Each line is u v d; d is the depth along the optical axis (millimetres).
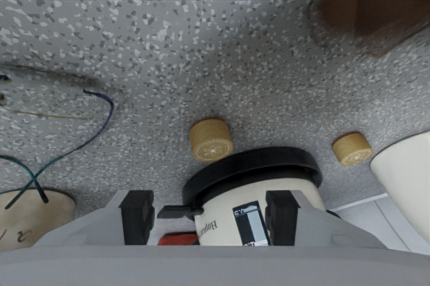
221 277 52
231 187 258
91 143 208
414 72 212
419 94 239
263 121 228
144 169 256
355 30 165
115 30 136
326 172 353
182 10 134
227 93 190
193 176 284
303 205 96
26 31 129
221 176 256
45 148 202
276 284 50
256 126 232
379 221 476
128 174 258
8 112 167
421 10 165
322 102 221
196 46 153
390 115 260
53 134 191
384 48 184
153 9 131
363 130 275
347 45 174
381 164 326
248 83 186
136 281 51
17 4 120
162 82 170
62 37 134
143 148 227
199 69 167
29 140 192
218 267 54
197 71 168
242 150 262
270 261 56
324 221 84
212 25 144
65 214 252
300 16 150
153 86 171
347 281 51
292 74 187
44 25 128
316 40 166
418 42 186
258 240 228
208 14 138
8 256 60
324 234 85
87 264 55
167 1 129
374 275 53
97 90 166
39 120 177
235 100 198
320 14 150
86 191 270
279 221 96
